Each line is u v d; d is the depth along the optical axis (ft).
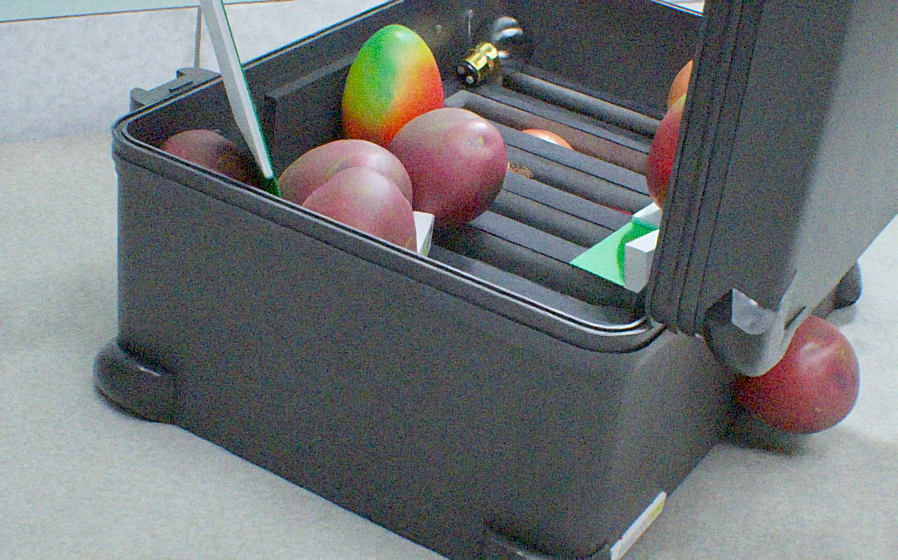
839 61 2.090
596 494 2.611
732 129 2.183
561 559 2.650
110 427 3.014
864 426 3.312
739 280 2.273
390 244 2.595
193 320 2.901
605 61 3.908
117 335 3.105
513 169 3.605
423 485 2.755
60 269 3.491
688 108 2.198
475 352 2.577
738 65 2.143
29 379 3.118
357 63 3.352
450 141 3.035
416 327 2.623
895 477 3.162
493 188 3.070
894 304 3.788
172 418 3.038
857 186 2.449
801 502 3.056
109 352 3.035
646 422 2.676
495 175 3.056
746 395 3.120
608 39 3.882
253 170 2.947
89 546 2.712
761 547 2.921
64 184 3.833
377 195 2.710
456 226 3.163
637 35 3.837
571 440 2.547
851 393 3.096
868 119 2.356
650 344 2.487
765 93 2.143
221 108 3.125
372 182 2.726
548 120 3.743
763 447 3.204
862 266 3.939
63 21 3.898
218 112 3.120
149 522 2.788
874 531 2.999
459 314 2.558
